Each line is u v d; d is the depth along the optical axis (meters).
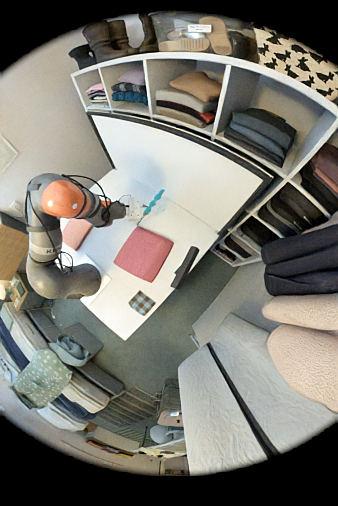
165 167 0.703
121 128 0.580
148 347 1.511
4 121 0.279
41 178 0.306
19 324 1.006
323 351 0.144
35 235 0.366
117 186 1.063
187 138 0.425
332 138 0.322
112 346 1.502
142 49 0.166
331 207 0.359
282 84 0.256
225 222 0.796
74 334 1.282
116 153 0.867
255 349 0.412
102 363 1.418
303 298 0.290
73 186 0.360
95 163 1.422
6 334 0.856
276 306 0.354
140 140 0.603
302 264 0.322
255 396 0.221
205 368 0.557
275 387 0.208
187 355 1.478
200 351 0.747
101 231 0.966
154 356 1.476
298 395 0.120
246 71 0.202
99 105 0.601
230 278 1.734
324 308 0.195
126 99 0.489
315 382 0.102
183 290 1.705
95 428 0.770
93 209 0.550
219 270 1.762
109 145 0.813
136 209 0.795
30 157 0.734
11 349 0.760
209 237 0.948
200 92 0.332
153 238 0.902
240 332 0.573
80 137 1.010
